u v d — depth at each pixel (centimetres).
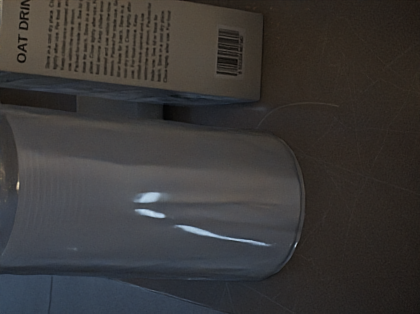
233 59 83.1
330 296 75.8
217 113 88.8
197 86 81.5
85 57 77.1
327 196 77.0
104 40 77.9
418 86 70.5
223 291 86.2
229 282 85.6
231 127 87.1
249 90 83.7
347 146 75.7
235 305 84.7
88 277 297.7
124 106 98.9
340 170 76.1
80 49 77.0
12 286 336.3
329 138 77.3
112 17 78.3
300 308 78.3
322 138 78.0
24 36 75.0
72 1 76.8
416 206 69.8
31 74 75.3
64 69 76.3
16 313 332.6
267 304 81.5
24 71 74.9
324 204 77.2
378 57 73.9
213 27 82.4
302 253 78.7
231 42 83.1
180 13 81.0
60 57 76.2
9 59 74.4
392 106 72.4
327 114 77.7
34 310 322.7
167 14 80.5
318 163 78.1
